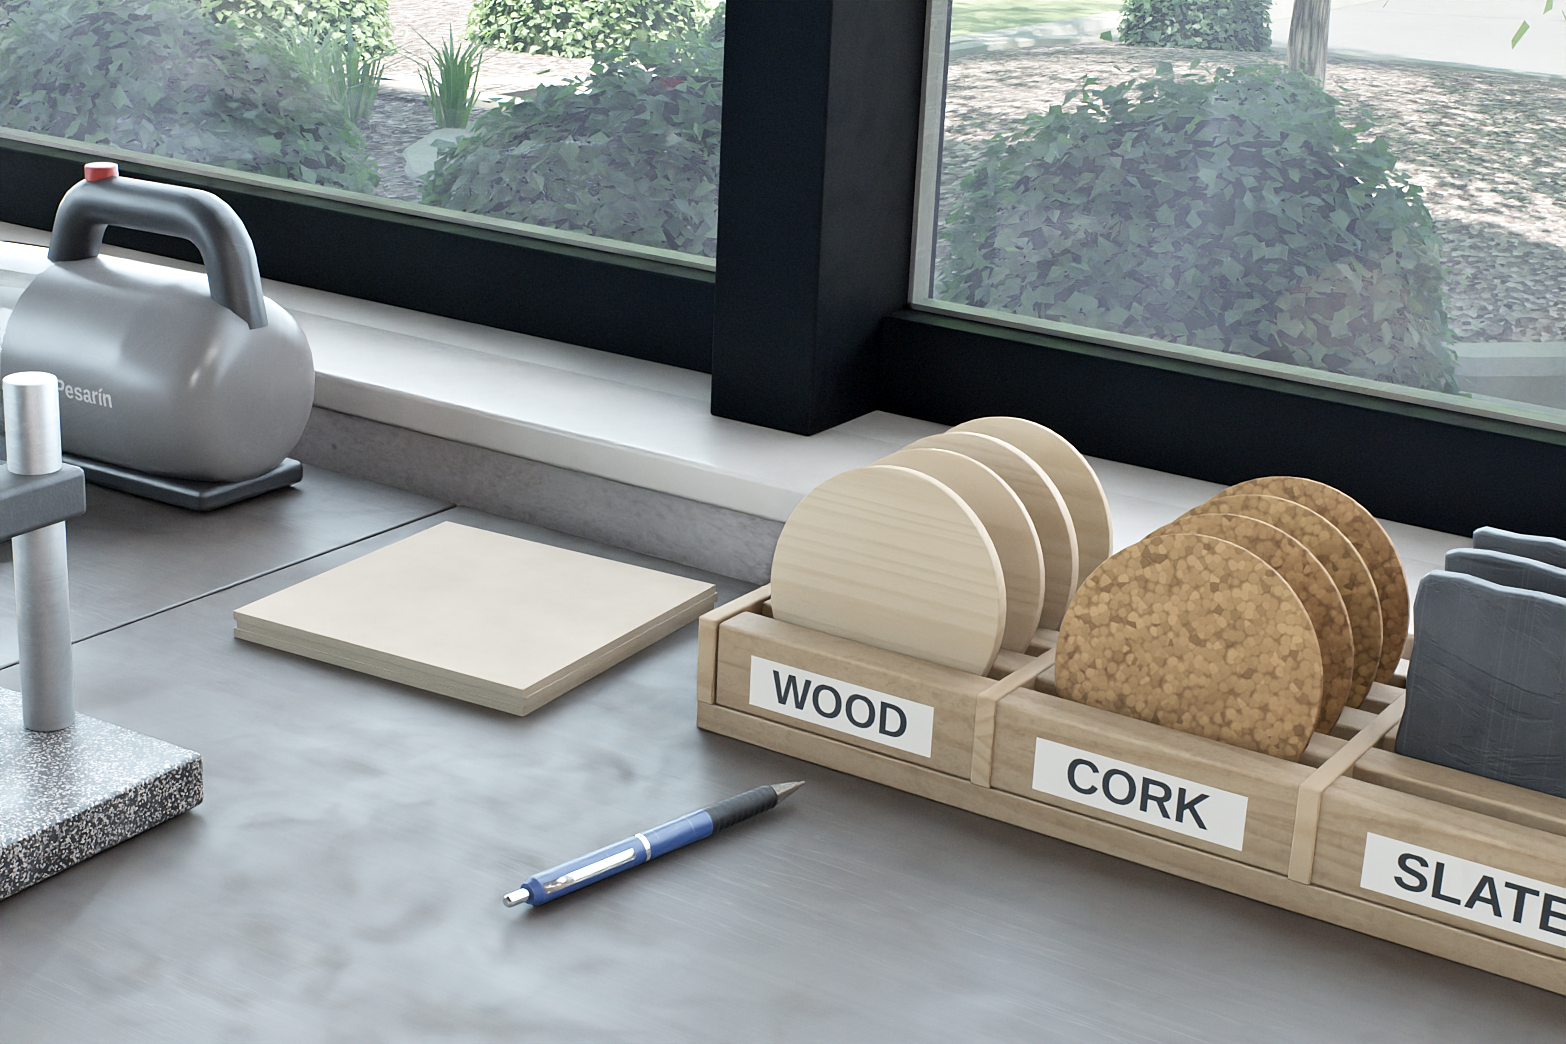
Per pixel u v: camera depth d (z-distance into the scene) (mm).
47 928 749
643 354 1279
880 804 864
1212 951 769
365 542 1113
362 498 1176
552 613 1002
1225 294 3874
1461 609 792
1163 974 753
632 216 4625
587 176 4641
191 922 757
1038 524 919
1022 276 3998
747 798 842
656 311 1267
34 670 831
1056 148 3900
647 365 1271
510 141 4855
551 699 942
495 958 744
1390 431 1056
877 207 1161
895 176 1170
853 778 885
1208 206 3874
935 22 1165
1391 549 882
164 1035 692
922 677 861
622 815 846
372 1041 694
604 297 1285
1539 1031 730
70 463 1178
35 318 1154
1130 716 844
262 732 901
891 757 875
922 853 828
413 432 1222
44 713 836
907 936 769
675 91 4753
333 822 830
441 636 971
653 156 4644
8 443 808
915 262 1199
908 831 844
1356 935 784
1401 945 779
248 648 981
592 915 773
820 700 886
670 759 894
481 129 4819
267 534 1118
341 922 761
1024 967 753
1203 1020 727
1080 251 3895
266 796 847
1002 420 962
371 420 1237
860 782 882
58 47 5210
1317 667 807
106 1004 707
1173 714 835
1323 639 836
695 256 1290
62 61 5221
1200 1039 716
